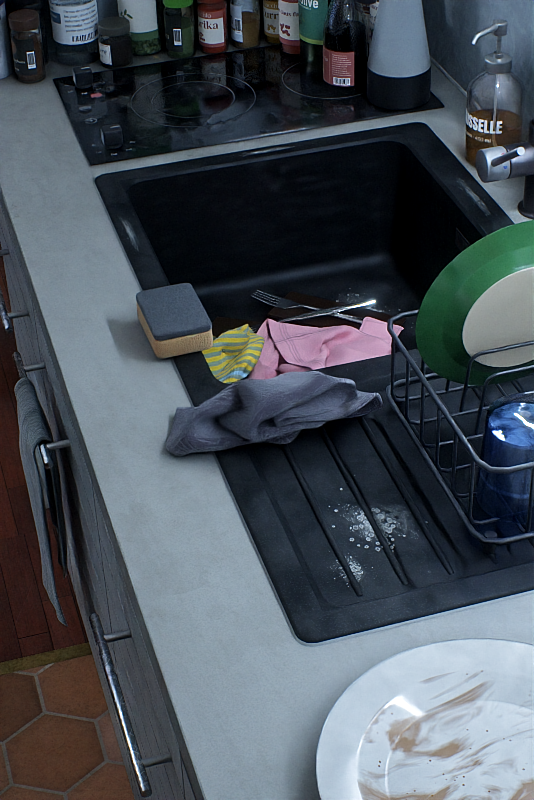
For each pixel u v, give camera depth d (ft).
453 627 4.259
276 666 4.159
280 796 3.797
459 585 4.368
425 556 4.525
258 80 7.225
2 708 7.976
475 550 4.539
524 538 4.452
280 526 4.601
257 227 6.741
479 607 4.320
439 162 6.477
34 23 7.148
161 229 6.605
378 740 3.885
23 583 8.753
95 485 4.921
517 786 3.776
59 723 7.881
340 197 6.783
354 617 4.276
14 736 7.817
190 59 7.450
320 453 4.941
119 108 7.023
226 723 3.998
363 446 4.964
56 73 7.398
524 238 4.619
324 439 4.991
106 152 6.664
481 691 4.020
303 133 6.783
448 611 4.303
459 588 4.358
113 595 5.805
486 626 4.258
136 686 5.640
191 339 5.328
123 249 5.996
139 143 6.725
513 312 4.760
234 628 4.283
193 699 4.070
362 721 3.909
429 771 3.824
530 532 4.462
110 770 7.618
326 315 6.618
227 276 6.834
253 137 6.747
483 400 4.768
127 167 6.570
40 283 5.817
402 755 3.869
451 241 6.323
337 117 6.874
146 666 5.142
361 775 3.777
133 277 5.831
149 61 7.478
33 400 6.554
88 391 5.233
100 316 5.615
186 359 5.337
